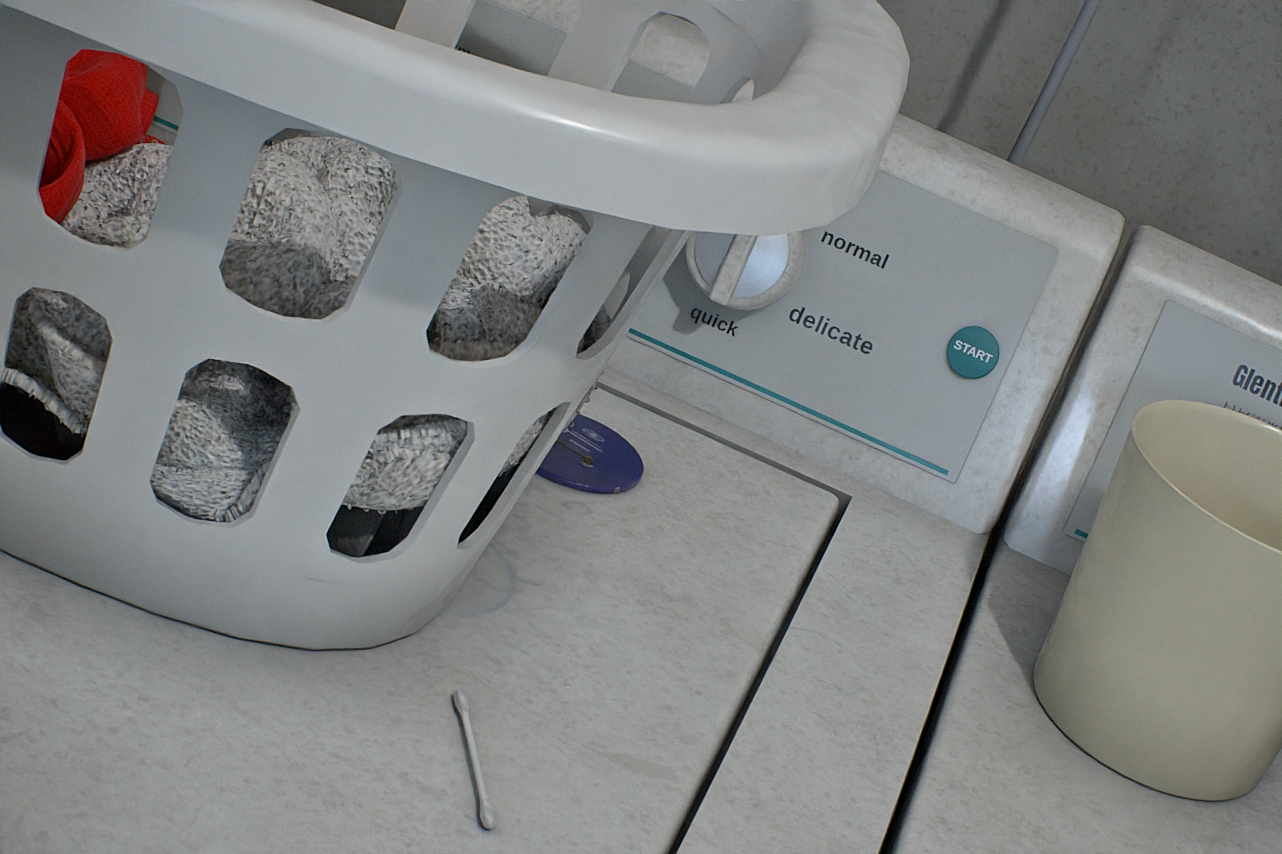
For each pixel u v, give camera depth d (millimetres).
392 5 1121
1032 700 980
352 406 763
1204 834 932
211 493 793
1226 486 1013
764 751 879
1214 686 922
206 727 772
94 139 873
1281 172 1289
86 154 875
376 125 673
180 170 722
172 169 722
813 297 1102
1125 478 939
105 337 791
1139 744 942
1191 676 922
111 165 883
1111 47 1289
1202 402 1082
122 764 740
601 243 746
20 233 746
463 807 784
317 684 816
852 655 962
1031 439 1097
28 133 727
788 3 888
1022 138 1194
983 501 1098
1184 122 1293
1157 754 941
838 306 1101
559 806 804
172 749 756
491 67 683
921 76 1323
